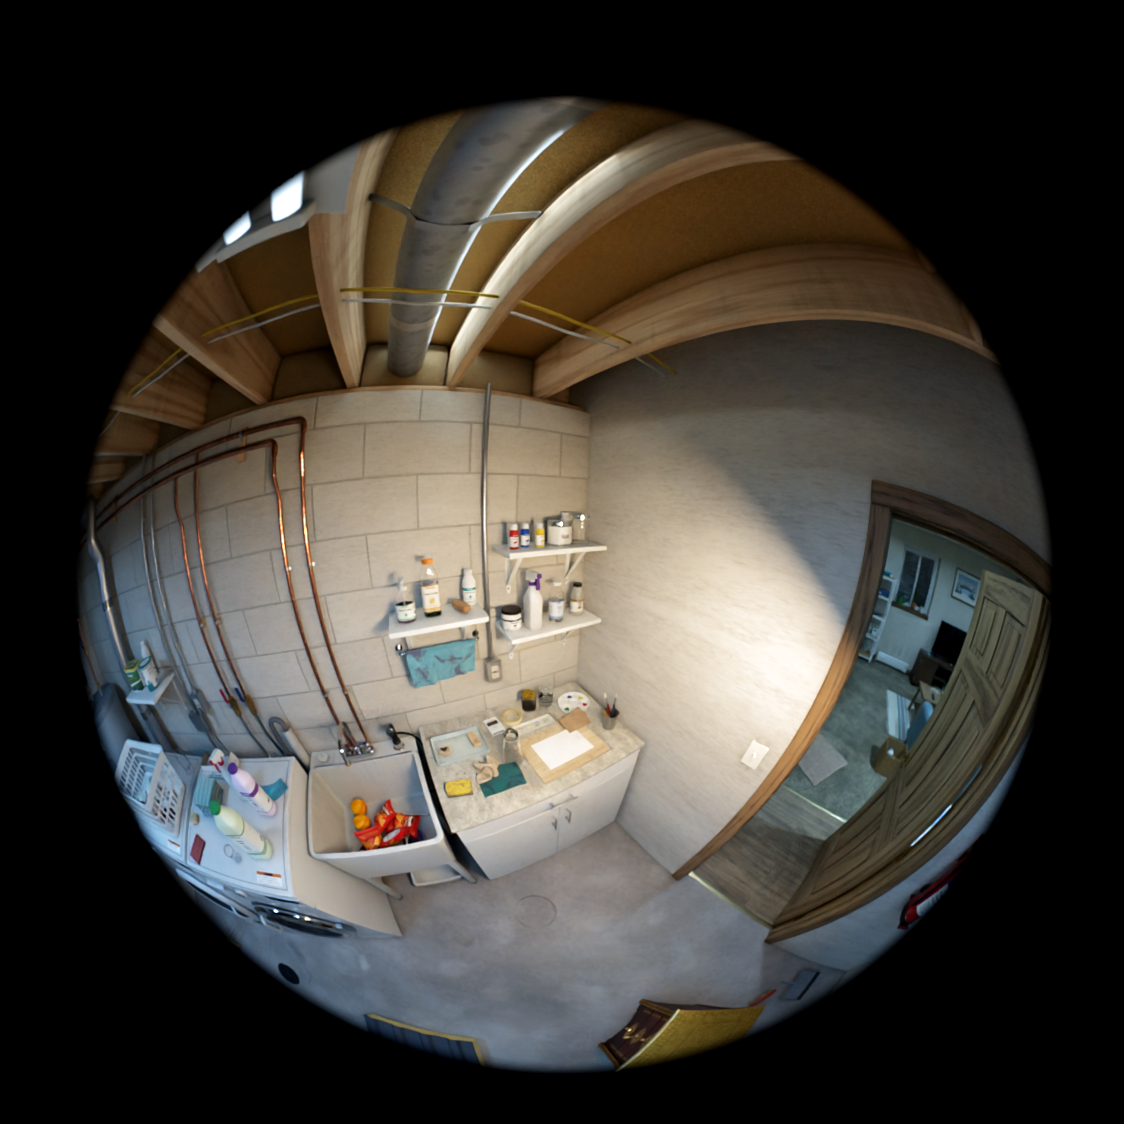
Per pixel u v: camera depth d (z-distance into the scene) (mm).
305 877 262
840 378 332
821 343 326
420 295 351
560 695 1480
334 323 293
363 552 854
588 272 450
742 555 724
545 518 1226
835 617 495
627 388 964
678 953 431
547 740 1150
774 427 551
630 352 627
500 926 676
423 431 847
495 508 1092
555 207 175
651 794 1147
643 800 1201
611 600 1267
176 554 315
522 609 1293
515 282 332
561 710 1364
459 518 1024
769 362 486
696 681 913
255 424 453
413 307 390
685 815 952
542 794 880
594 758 1059
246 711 611
